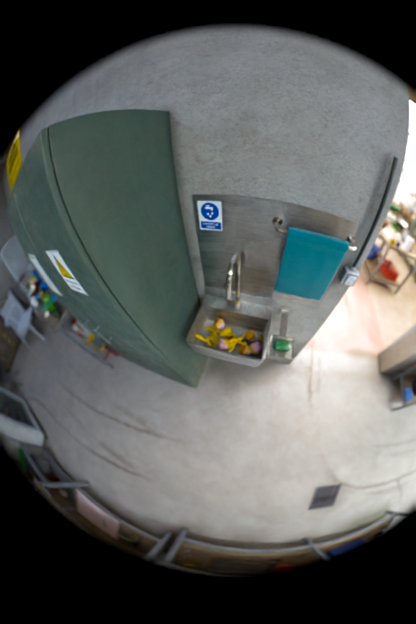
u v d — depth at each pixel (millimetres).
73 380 1267
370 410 1148
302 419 1213
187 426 1183
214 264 822
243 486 821
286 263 605
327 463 886
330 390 1364
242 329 1004
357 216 455
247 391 1411
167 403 1304
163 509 557
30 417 556
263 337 934
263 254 707
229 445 1088
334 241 481
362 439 964
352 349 1628
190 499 695
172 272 689
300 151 359
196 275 920
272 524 482
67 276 366
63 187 153
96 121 122
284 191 482
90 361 1466
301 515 517
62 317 815
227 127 343
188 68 139
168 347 768
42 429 646
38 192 125
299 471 881
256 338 966
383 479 519
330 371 1491
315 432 1116
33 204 149
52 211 168
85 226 248
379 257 2551
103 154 202
